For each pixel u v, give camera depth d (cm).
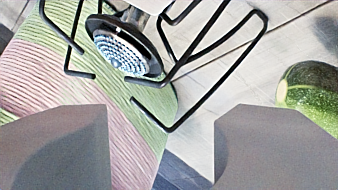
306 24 57.3
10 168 12.1
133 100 53.1
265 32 59.7
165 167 460.6
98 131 15.7
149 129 80.9
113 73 74.6
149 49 50.1
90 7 73.7
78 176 14.6
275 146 12.9
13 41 75.5
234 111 16.0
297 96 50.9
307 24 57.3
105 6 74.7
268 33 62.2
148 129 80.8
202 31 46.8
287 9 57.1
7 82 71.6
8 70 72.4
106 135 17.3
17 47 73.7
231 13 62.7
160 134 83.4
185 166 433.7
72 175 14.4
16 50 73.5
